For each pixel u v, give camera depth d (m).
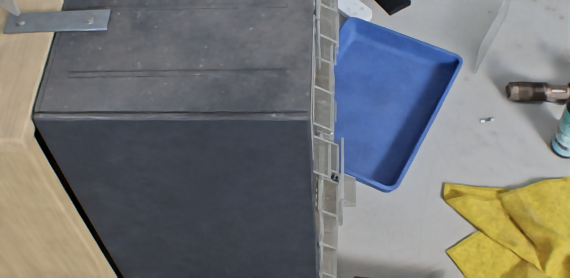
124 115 0.394
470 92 1.020
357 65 1.052
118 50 0.420
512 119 0.991
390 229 0.912
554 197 0.908
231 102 0.394
